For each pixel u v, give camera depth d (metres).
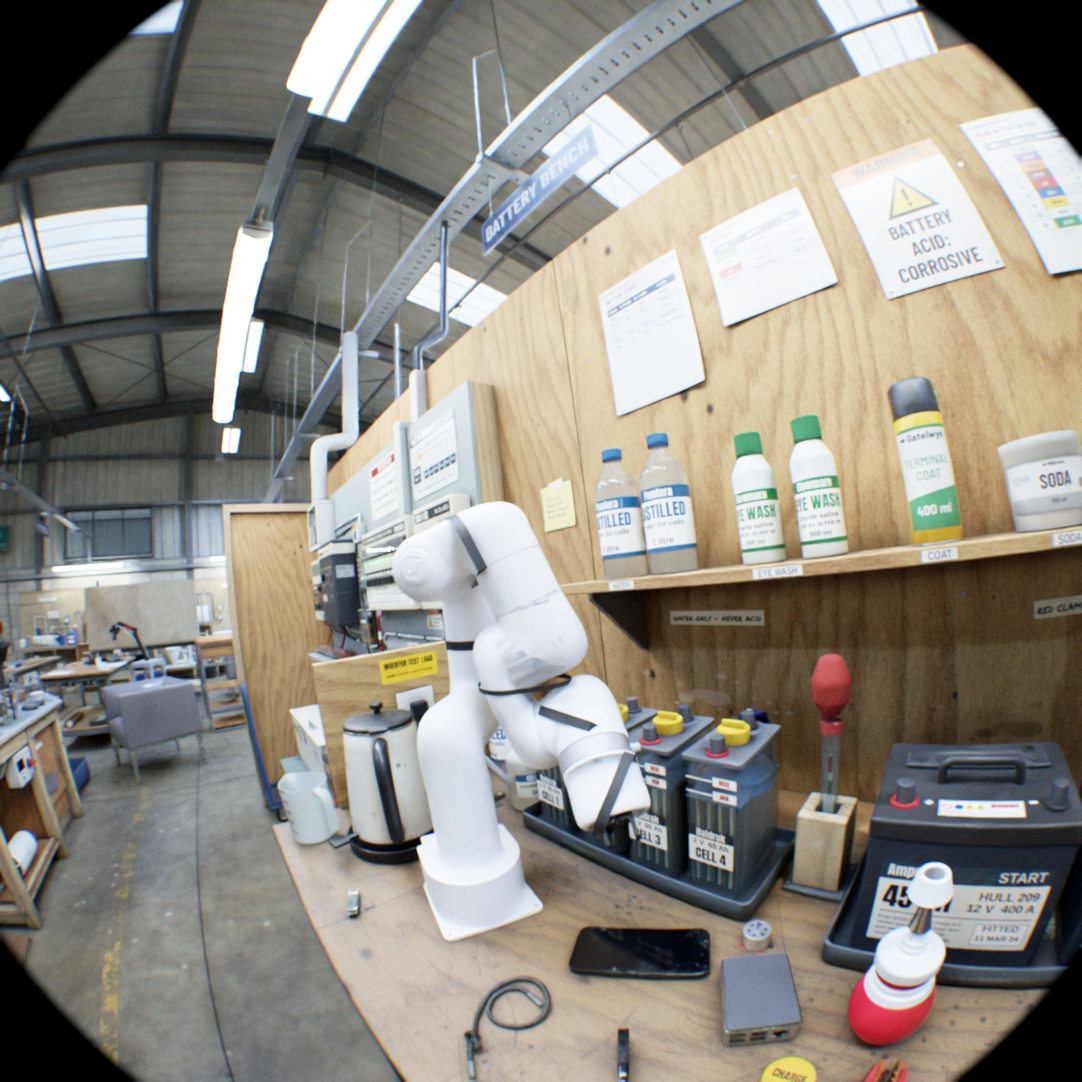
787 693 0.654
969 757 0.274
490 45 2.486
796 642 0.642
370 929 0.420
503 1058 0.239
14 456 4.940
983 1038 0.098
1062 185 0.203
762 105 2.599
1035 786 0.215
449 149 3.735
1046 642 0.352
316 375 8.479
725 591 0.737
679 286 0.747
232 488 8.334
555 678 1.088
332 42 0.440
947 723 0.457
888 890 0.264
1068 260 0.246
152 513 7.029
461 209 1.626
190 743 3.390
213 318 5.299
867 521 0.551
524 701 0.460
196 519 7.783
